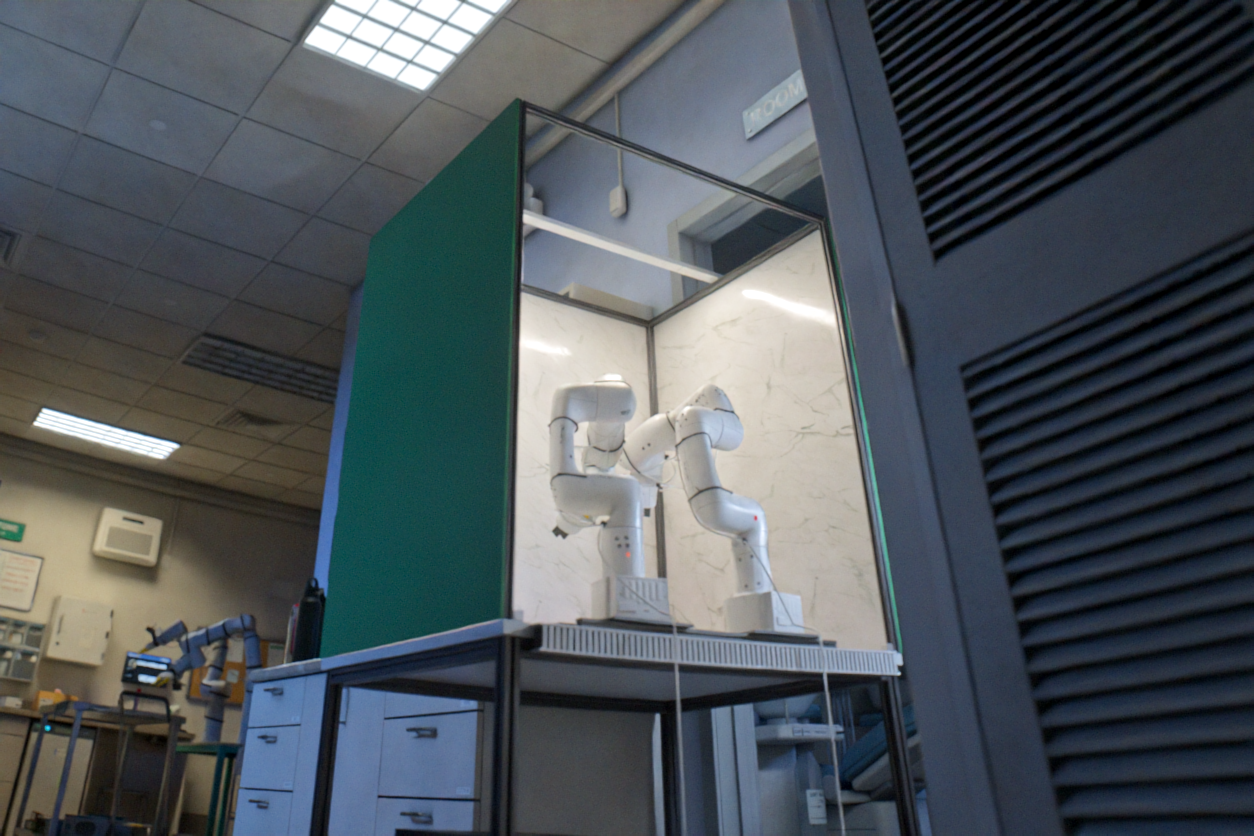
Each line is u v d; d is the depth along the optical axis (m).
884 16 1.831
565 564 2.389
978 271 1.191
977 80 1.912
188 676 7.697
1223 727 0.755
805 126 2.867
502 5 3.751
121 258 5.403
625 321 2.974
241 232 5.112
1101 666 0.875
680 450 2.001
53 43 4.015
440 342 2.045
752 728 2.248
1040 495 1.013
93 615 7.394
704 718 2.229
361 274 5.408
